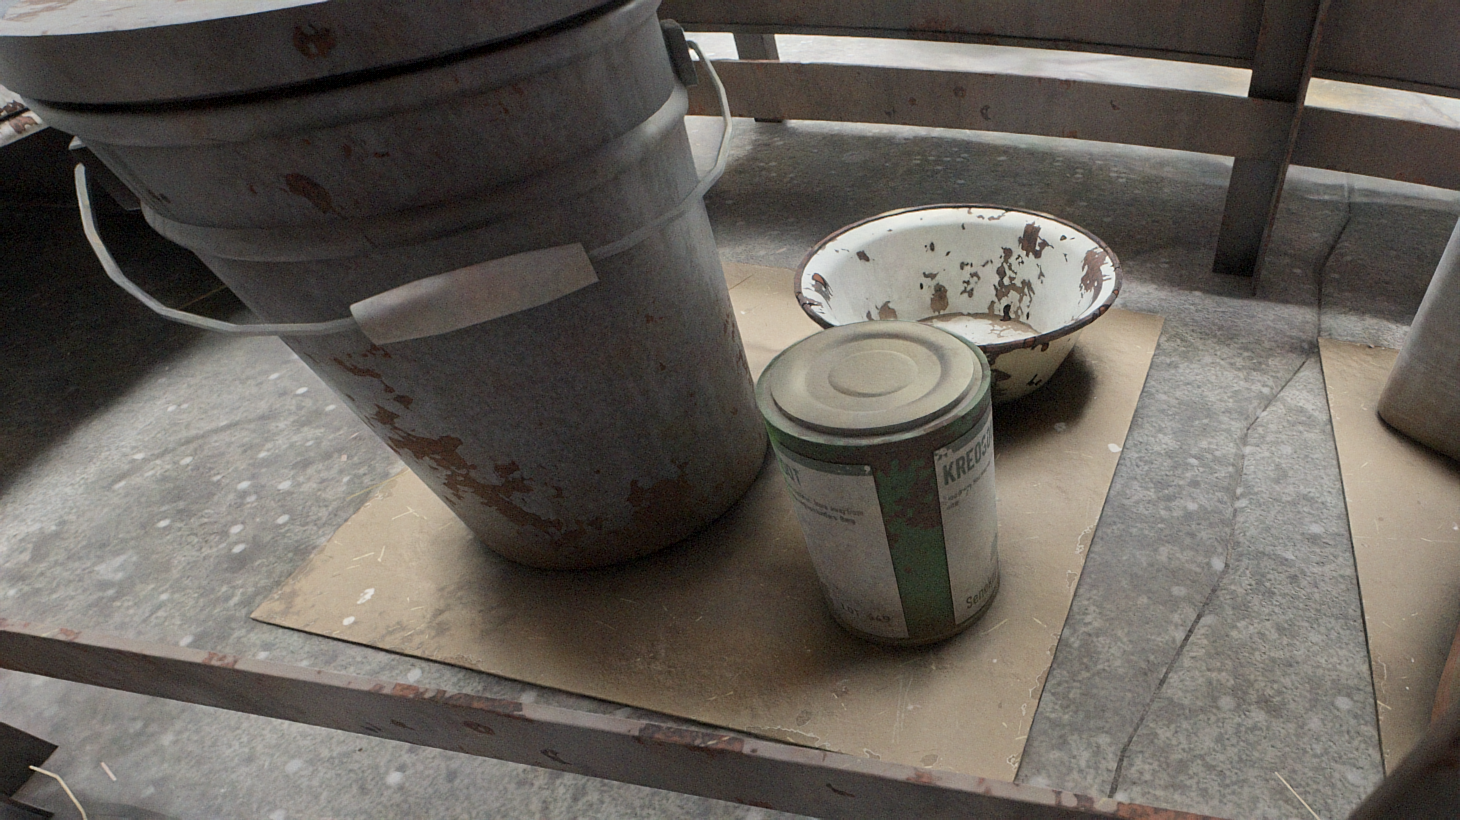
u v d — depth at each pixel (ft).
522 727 0.689
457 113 0.727
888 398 0.938
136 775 1.134
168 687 0.782
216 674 0.713
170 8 0.651
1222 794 1.168
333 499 1.493
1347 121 1.615
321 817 1.105
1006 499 1.481
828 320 1.416
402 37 0.646
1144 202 2.300
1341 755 1.211
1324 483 1.564
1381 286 2.060
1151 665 1.292
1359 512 1.501
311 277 0.805
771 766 0.664
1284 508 1.515
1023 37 1.657
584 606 1.321
